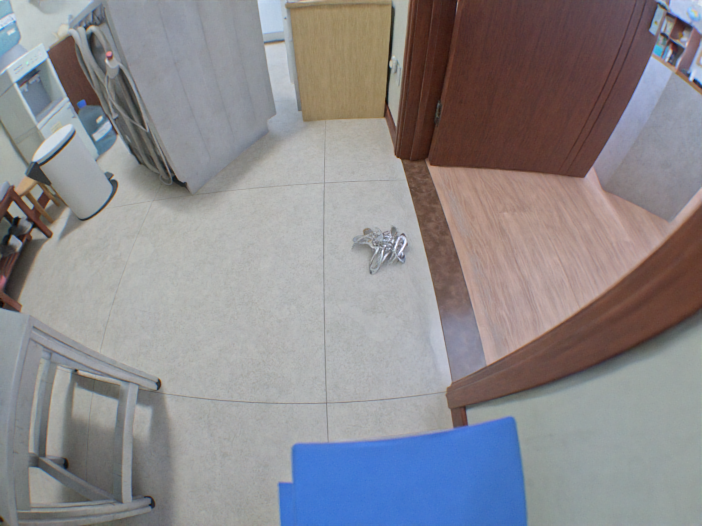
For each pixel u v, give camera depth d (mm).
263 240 939
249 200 1049
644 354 156
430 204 1033
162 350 707
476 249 919
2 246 686
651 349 149
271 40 2470
